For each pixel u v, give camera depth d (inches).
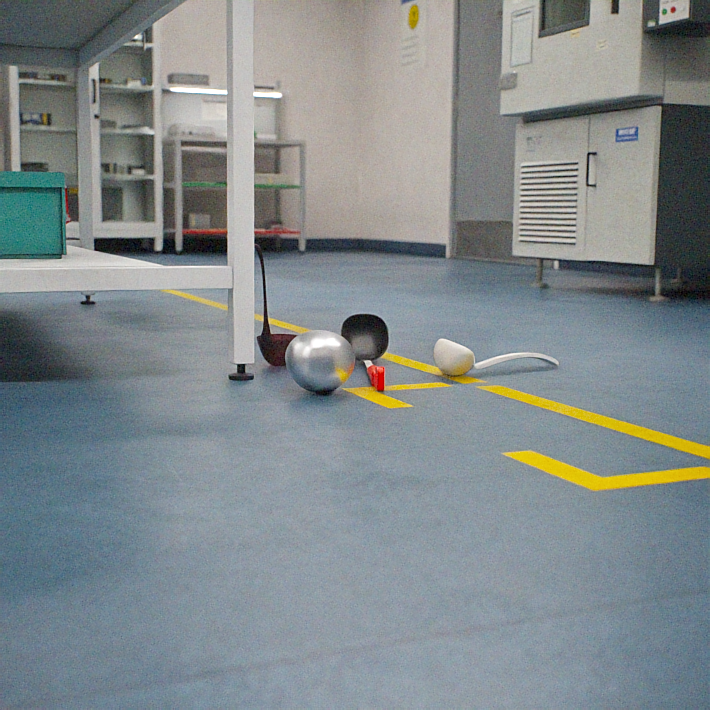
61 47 131.24
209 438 57.18
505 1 173.40
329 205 333.24
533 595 34.17
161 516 42.54
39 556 37.50
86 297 137.33
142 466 50.79
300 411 65.16
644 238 148.70
